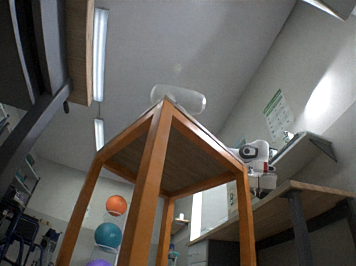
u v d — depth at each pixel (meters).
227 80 2.275
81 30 0.398
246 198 0.532
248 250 0.430
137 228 0.250
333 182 0.844
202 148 0.526
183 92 0.840
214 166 0.637
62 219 3.483
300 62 1.352
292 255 0.935
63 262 0.395
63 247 0.416
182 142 0.562
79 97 0.553
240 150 1.068
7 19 0.247
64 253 0.410
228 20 1.755
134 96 2.590
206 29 1.853
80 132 3.282
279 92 1.583
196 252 1.307
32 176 3.662
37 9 0.279
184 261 2.690
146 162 0.334
